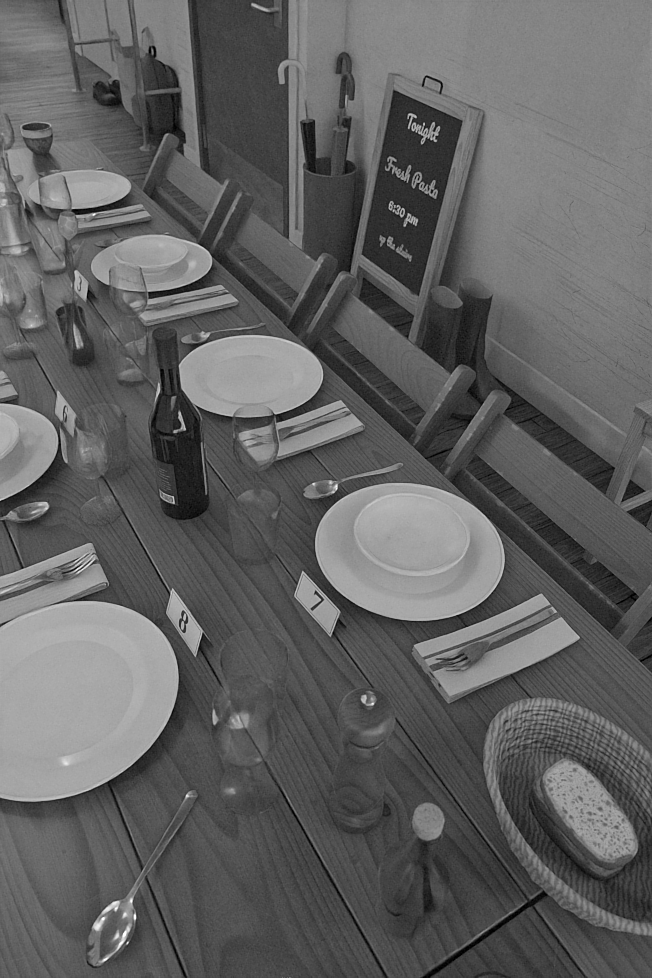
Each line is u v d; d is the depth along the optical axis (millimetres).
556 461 1277
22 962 719
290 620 1030
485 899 773
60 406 1335
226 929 745
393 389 2788
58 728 888
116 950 723
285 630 1017
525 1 2223
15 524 1149
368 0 2825
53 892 766
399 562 1084
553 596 1075
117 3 5197
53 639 979
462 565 1099
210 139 4021
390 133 2861
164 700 909
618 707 944
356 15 2913
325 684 957
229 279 1757
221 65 3646
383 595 1042
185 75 4029
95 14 5636
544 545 1270
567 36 2139
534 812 829
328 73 3073
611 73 2057
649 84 1973
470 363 2746
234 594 1061
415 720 922
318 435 1313
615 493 1990
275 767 872
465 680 951
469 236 2760
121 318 1612
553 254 2441
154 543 1129
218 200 2083
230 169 3926
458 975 722
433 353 2661
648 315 2203
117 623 993
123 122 4980
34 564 1090
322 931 746
